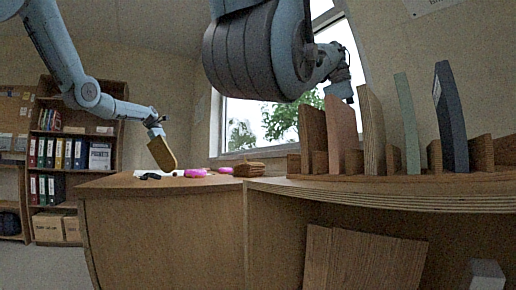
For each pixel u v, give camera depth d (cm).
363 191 17.0
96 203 27.3
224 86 15.2
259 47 10.3
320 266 33.6
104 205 28.4
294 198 46.9
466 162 11.6
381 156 27.0
